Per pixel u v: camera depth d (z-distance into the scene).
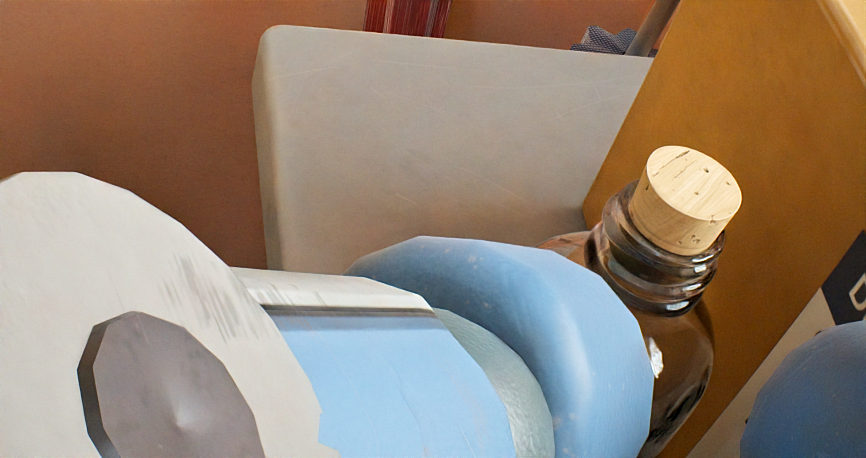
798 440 0.080
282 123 0.297
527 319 0.074
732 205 0.158
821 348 0.086
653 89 0.262
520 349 0.074
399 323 0.059
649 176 0.159
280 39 0.324
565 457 0.071
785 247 0.197
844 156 0.183
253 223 0.955
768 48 0.213
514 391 0.067
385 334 0.056
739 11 0.226
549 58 0.347
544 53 0.349
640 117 0.267
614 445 0.078
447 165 0.300
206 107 0.857
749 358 0.204
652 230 0.160
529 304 0.075
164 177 0.902
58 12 0.775
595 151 0.319
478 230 0.284
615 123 0.331
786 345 0.191
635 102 0.271
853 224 0.178
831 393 0.079
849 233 0.178
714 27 0.236
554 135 0.320
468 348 0.068
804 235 0.192
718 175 0.162
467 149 0.307
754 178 0.212
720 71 0.231
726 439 0.206
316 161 0.290
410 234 0.278
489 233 0.284
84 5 0.775
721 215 0.156
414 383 0.054
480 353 0.068
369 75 0.321
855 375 0.078
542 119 0.324
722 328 0.215
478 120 0.317
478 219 0.287
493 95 0.327
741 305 0.210
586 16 0.852
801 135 0.197
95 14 0.781
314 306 0.053
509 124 0.319
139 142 0.871
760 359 0.200
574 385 0.072
